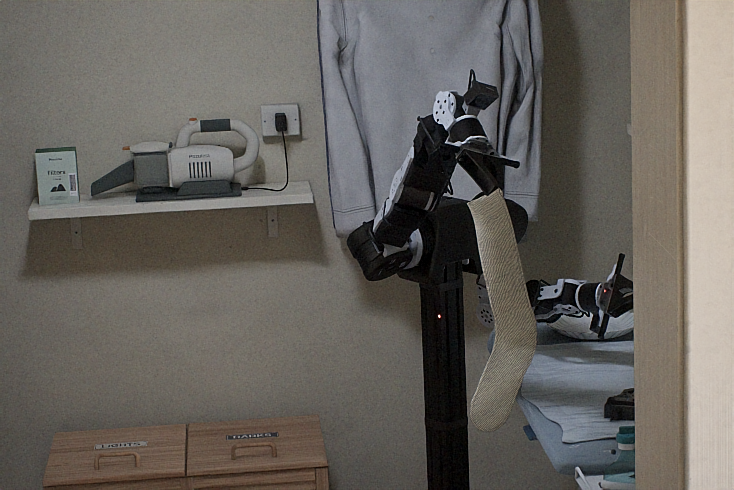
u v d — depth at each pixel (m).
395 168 3.950
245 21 4.050
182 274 4.165
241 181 4.129
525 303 2.946
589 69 4.146
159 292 4.169
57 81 4.041
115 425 4.229
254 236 4.160
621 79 4.158
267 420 4.137
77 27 4.019
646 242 1.486
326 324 4.222
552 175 4.193
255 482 3.847
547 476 4.356
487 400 2.965
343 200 3.950
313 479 3.857
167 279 4.164
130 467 3.857
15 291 4.138
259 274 4.181
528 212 4.004
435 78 3.958
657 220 1.443
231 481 3.841
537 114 3.965
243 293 4.188
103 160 4.090
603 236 4.237
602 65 4.147
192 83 4.070
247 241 4.162
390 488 4.326
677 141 1.366
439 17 3.906
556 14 4.111
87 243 4.128
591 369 3.523
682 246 1.385
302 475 3.853
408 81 3.923
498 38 3.920
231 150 4.112
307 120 4.113
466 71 3.954
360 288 4.211
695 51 1.339
